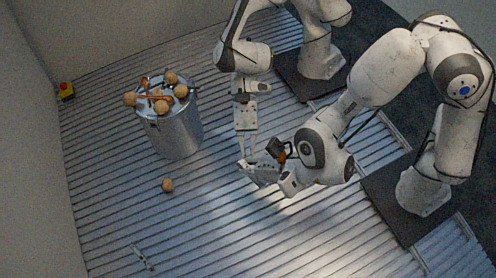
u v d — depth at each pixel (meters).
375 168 1.200
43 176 1.002
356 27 3.061
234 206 1.148
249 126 1.071
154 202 1.167
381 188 1.124
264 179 1.010
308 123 0.845
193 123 1.166
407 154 1.194
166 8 1.511
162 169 1.242
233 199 1.164
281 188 0.897
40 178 0.970
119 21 1.443
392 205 1.085
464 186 2.078
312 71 1.401
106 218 1.135
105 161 1.272
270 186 1.184
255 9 0.904
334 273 1.009
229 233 1.100
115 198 1.180
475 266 0.949
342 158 0.823
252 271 1.018
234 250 1.060
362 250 1.032
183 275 1.027
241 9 0.897
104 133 1.351
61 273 0.824
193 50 1.615
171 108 1.075
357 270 0.996
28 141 0.974
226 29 0.950
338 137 0.838
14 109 0.932
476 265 0.950
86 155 1.292
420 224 1.037
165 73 1.106
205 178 1.214
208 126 1.342
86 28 1.381
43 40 1.305
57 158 1.213
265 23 1.696
